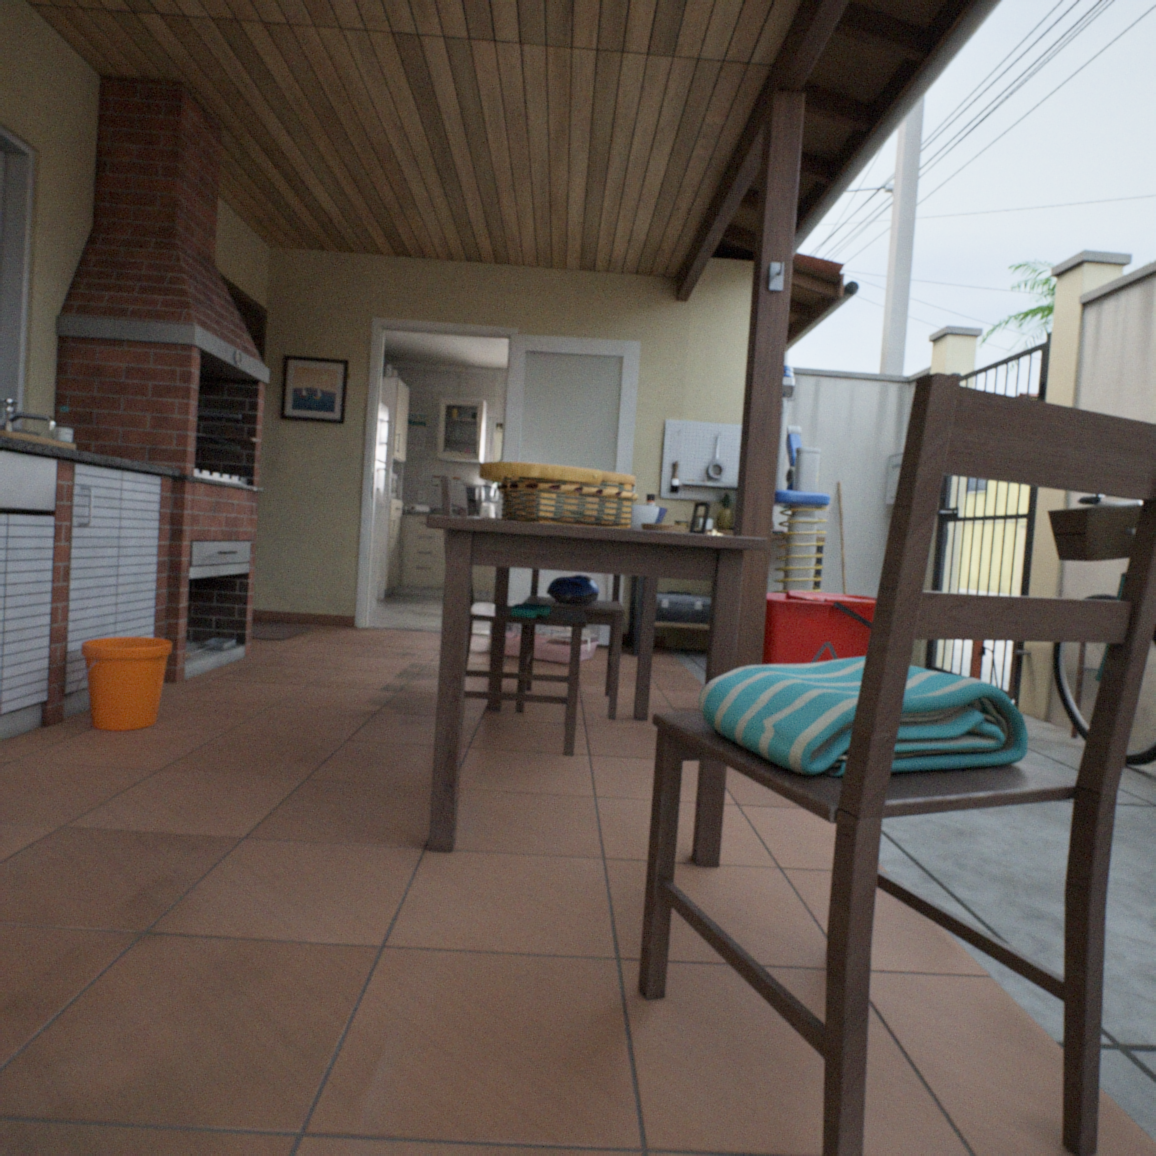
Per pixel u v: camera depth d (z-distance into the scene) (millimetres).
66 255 3083
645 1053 1046
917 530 727
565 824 1874
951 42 2817
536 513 1695
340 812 1851
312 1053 1000
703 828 1675
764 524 2808
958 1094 1003
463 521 1594
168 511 3037
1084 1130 905
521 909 1430
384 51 2926
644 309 5201
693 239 4527
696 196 3969
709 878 1621
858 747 770
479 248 4902
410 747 2447
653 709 3263
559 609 2838
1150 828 2136
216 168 3572
